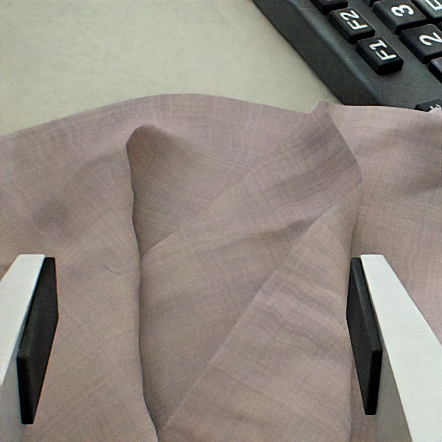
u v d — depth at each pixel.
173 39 0.398
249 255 0.314
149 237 0.325
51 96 0.363
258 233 0.321
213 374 0.280
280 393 0.272
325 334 0.283
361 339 0.192
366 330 0.186
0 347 0.167
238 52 0.400
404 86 0.374
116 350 0.269
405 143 0.349
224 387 0.277
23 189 0.328
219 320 0.297
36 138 0.345
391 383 0.171
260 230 0.322
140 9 0.407
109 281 0.285
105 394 0.261
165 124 0.357
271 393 0.272
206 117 0.365
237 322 0.287
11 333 0.171
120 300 0.281
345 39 0.386
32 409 0.174
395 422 0.167
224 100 0.369
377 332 0.185
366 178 0.346
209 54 0.396
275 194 0.333
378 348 0.180
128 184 0.318
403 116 0.351
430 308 0.314
